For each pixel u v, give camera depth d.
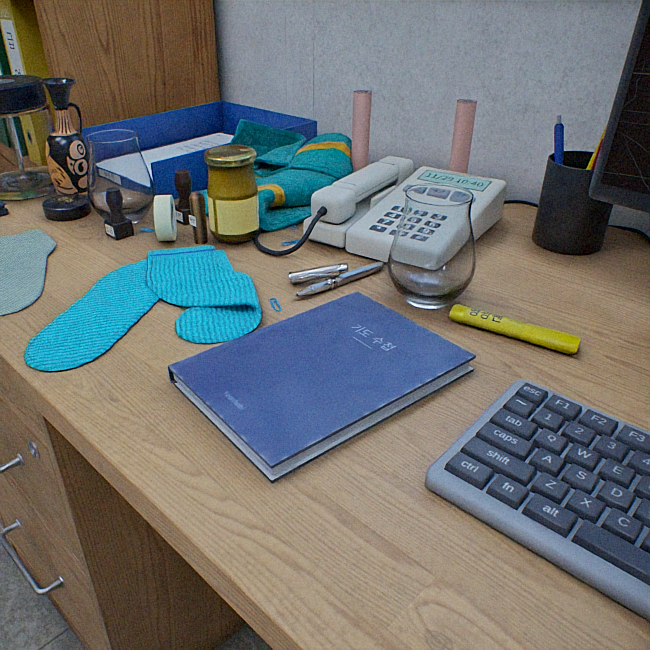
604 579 0.332
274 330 0.547
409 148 0.982
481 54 0.840
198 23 1.151
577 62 0.757
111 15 1.032
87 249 0.742
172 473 0.420
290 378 0.485
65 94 0.831
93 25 1.018
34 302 0.630
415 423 0.462
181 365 0.503
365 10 0.945
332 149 0.886
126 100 1.107
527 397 0.449
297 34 1.060
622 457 0.396
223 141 1.137
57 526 0.817
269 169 0.925
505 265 0.691
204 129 1.184
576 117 0.782
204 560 0.368
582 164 0.729
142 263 0.696
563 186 0.680
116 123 1.049
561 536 0.355
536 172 0.847
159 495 0.403
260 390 0.472
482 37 0.830
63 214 0.814
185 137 1.159
